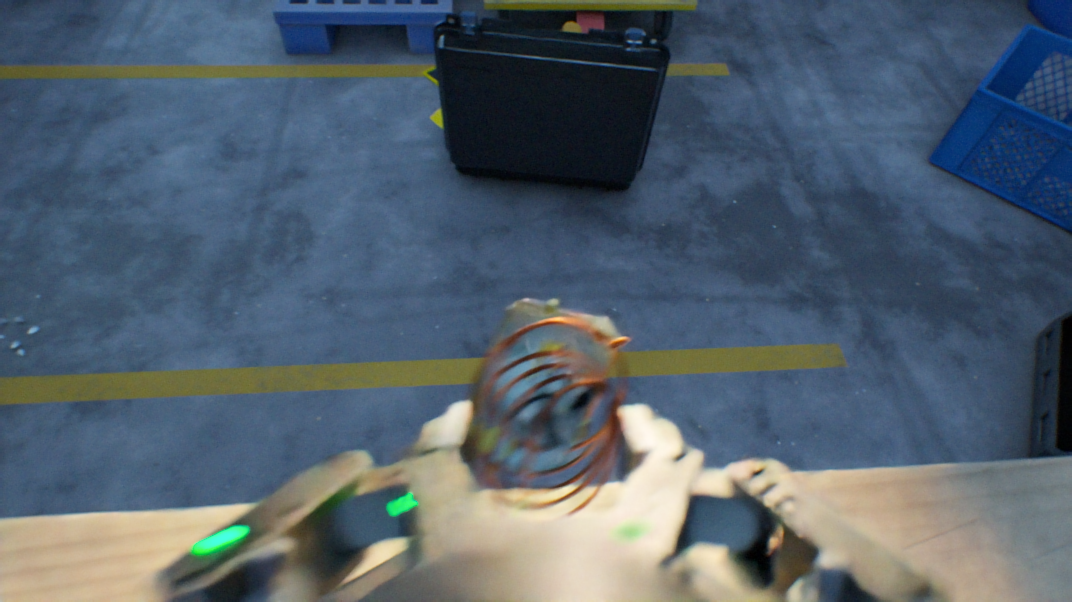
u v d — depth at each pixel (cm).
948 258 160.5
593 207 164.6
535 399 21.5
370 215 159.3
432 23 190.1
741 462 16.1
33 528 42.6
